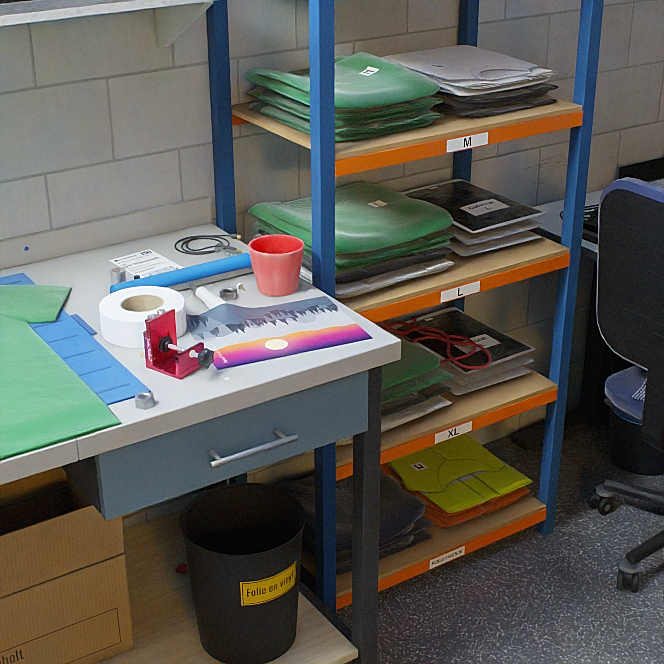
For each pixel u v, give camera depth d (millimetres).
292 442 2063
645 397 2682
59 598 2266
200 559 2265
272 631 2344
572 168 2644
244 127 2632
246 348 2071
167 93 2495
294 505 2390
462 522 2963
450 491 2982
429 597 2850
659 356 2607
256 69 2517
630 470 3344
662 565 2957
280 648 2385
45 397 1896
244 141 2645
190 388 1941
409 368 2677
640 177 3379
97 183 2481
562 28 3056
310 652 2411
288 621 2373
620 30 3177
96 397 1897
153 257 2464
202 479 1980
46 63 2322
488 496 2966
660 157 3464
